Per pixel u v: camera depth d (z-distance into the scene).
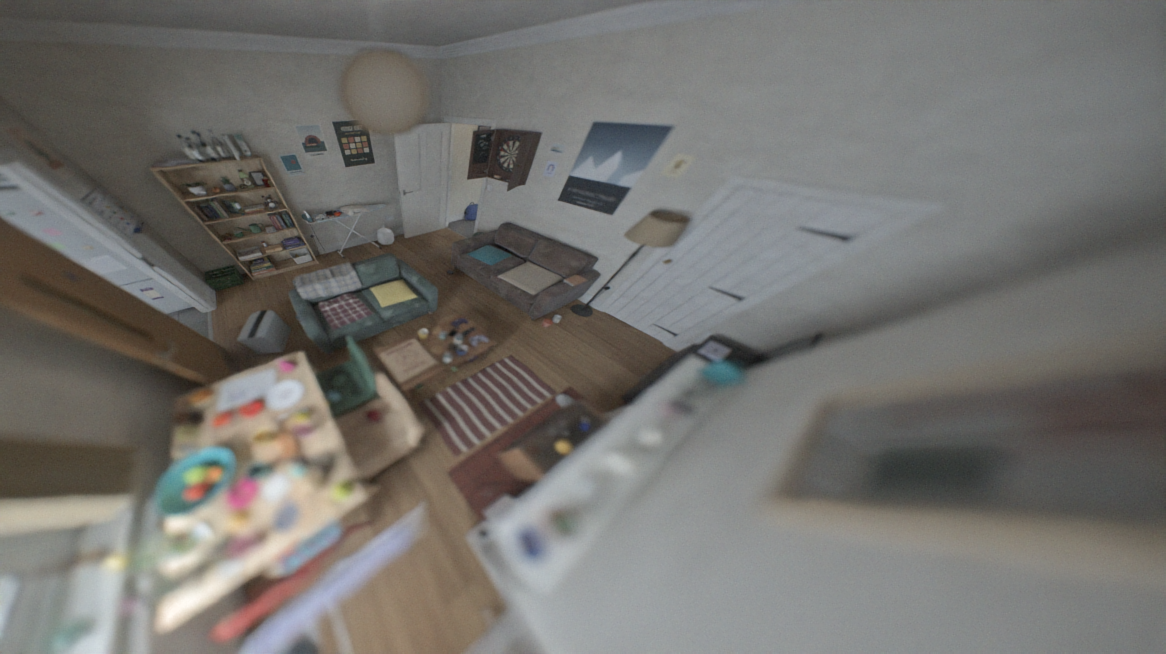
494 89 2.602
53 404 1.033
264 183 2.744
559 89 2.143
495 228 3.640
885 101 1.150
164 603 0.869
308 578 1.329
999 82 0.971
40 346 1.110
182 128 2.317
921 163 1.155
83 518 0.886
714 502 0.592
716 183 1.694
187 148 2.307
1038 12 0.881
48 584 0.847
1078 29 0.853
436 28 1.989
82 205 1.881
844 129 1.257
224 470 1.149
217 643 1.025
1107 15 0.820
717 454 0.746
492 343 2.093
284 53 2.290
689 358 1.248
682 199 1.870
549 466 1.295
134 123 2.159
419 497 1.590
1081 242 0.994
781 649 0.318
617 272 2.346
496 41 2.316
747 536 0.473
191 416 1.331
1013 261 1.106
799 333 1.736
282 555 1.098
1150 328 0.384
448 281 3.411
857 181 1.298
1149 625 0.206
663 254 2.133
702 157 1.685
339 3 1.410
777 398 0.817
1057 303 0.516
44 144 1.915
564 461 1.311
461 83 2.879
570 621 0.540
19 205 1.803
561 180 2.521
